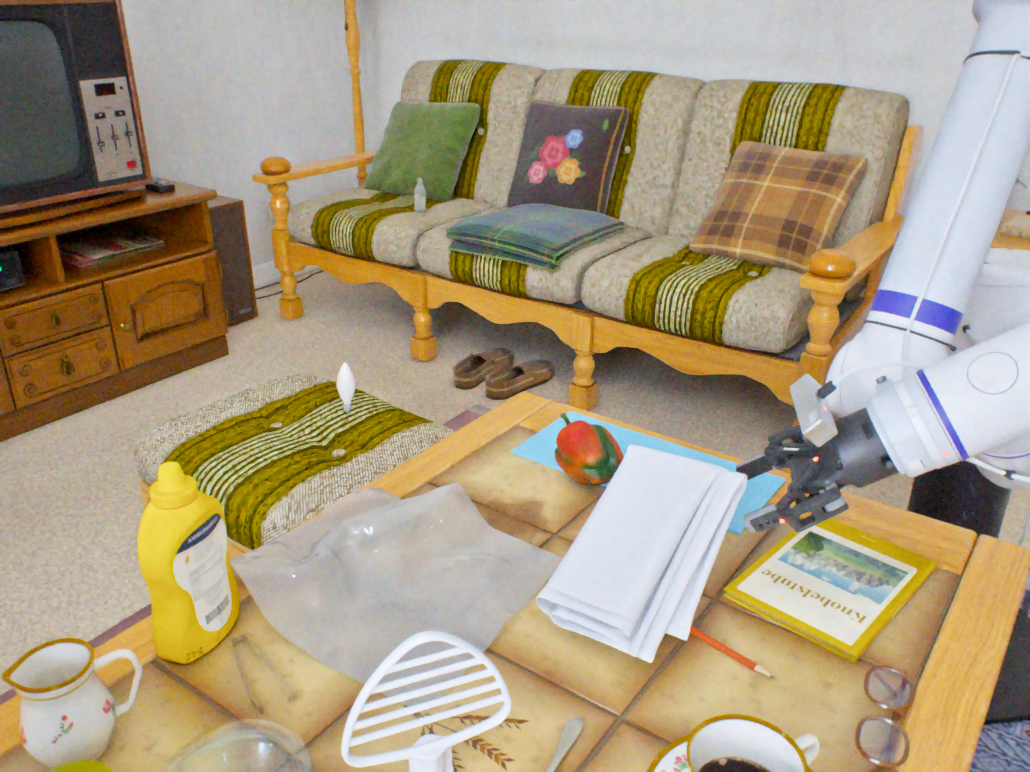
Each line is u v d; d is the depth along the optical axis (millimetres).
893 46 2565
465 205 2989
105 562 1908
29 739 694
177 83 3080
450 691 800
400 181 3119
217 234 3036
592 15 3084
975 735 757
